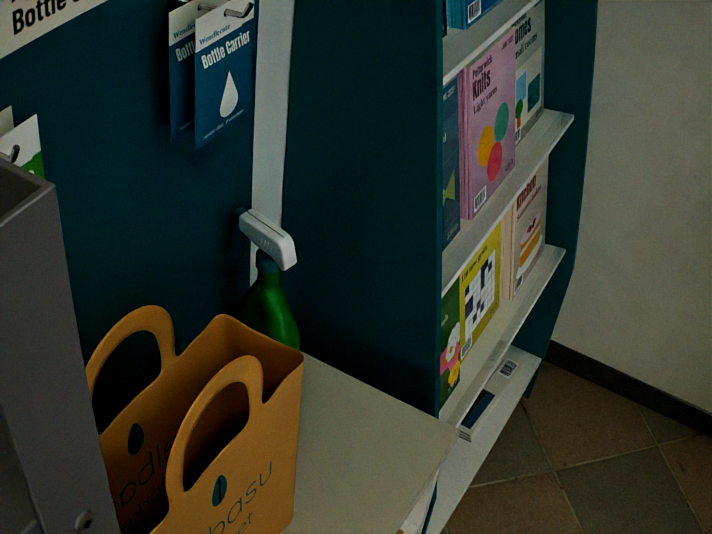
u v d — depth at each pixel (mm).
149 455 899
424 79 1048
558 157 1887
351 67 1093
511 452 2204
